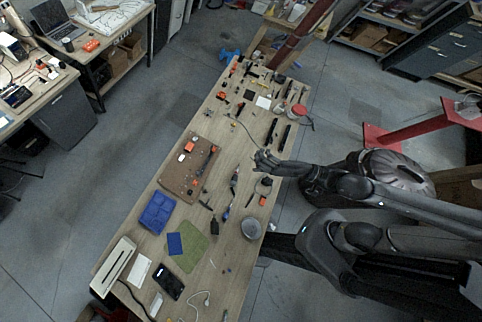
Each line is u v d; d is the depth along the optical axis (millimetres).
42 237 1629
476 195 1513
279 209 1816
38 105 1261
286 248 1098
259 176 1061
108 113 2274
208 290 808
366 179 457
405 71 2699
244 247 891
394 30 2786
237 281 827
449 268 532
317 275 1573
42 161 1955
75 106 1668
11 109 1221
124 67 2261
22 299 1429
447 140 2276
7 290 1451
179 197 989
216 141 1158
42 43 1708
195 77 2620
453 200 1606
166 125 2224
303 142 2185
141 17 1810
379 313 1471
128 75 2589
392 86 2684
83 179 1882
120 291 795
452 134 2321
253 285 1525
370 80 2726
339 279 705
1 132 1153
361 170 1337
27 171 1899
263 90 1376
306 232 797
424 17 2597
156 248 875
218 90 1359
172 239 892
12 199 1767
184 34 3078
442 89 2694
